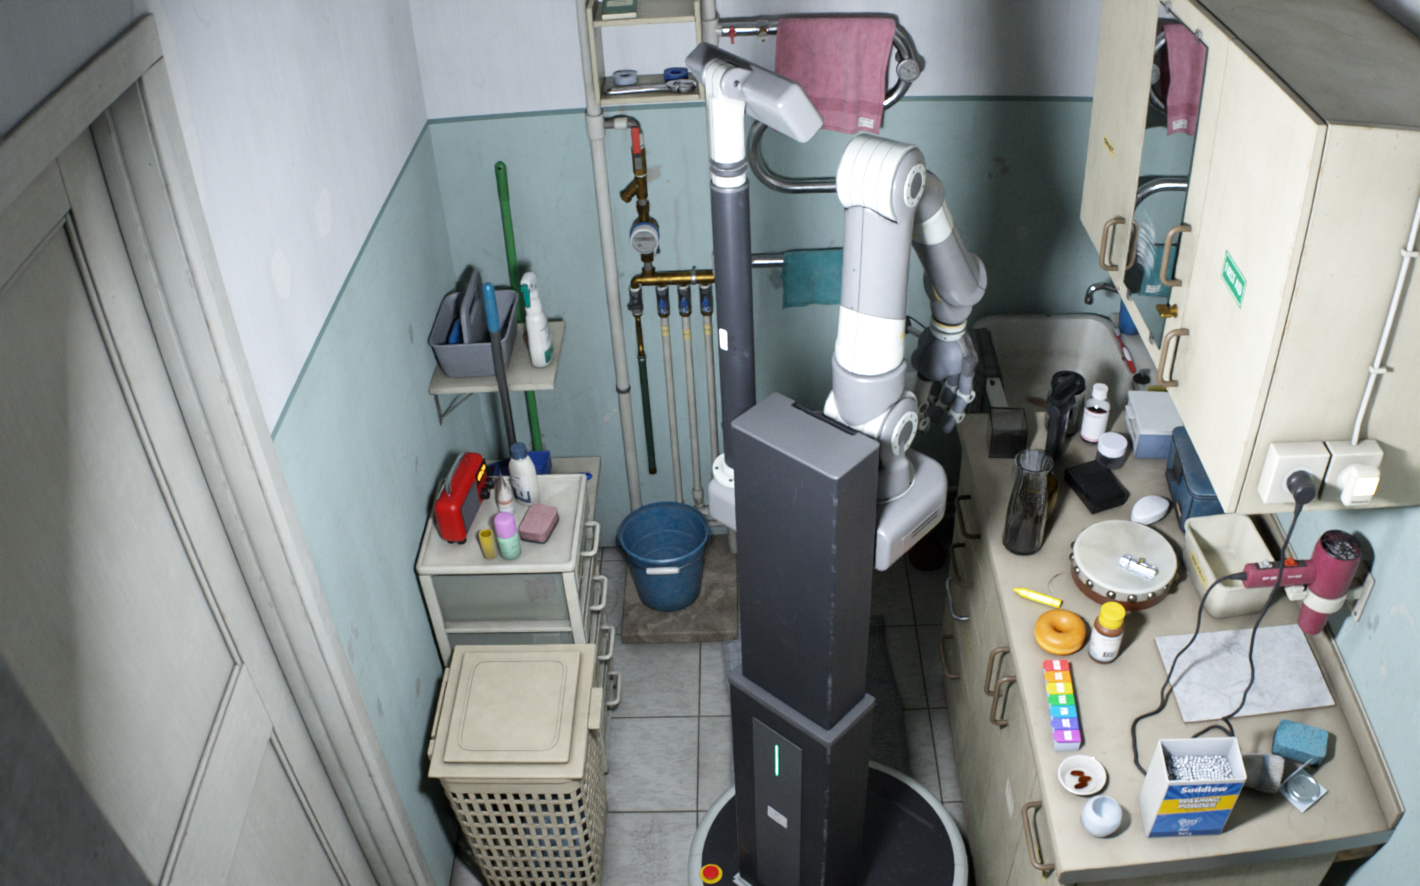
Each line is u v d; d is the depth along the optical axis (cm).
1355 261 135.5
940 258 176.8
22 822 27.2
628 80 267.6
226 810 174.9
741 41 267.9
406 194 262.3
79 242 138.4
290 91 190.5
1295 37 148.8
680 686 321.6
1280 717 191.1
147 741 153.7
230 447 172.6
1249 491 159.1
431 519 267.4
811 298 299.9
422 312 275.1
